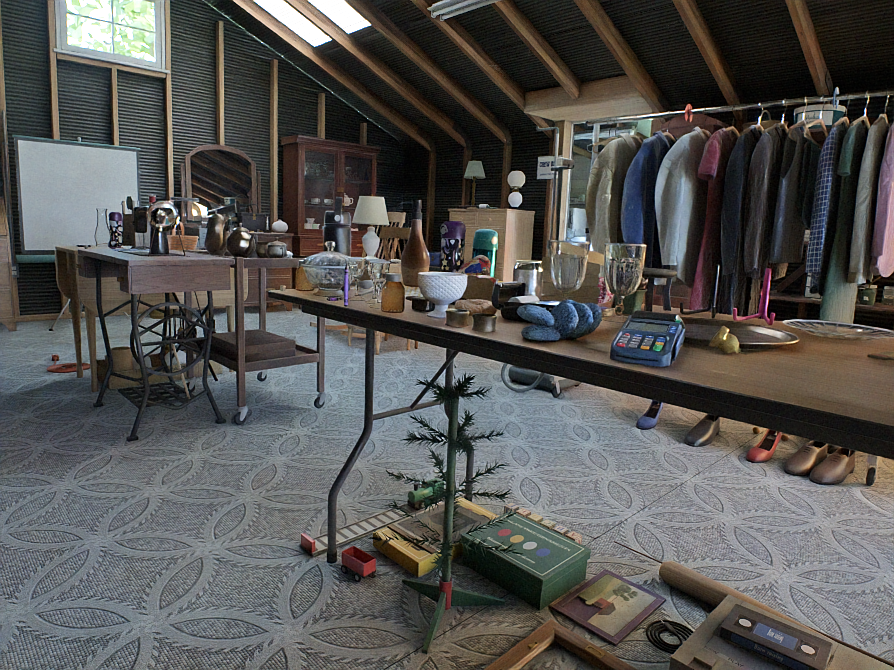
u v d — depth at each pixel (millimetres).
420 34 5043
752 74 4180
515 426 2754
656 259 2896
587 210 2949
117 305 2953
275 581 1475
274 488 2001
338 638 1278
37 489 1902
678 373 751
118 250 2718
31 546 1568
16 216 4825
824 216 2214
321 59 5892
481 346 951
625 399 3286
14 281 4808
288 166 6252
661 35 4102
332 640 1270
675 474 2256
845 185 2189
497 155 6459
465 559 1582
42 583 1410
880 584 1544
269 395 3088
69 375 3299
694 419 2963
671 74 4490
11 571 1450
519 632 1322
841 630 1352
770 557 1672
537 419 2871
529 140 6113
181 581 1454
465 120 6375
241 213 5912
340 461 2259
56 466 2087
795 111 3944
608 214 2842
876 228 2095
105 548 1581
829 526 1868
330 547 1561
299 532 1720
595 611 1400
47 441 2315
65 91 4934
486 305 1191
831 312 2265
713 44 3948
